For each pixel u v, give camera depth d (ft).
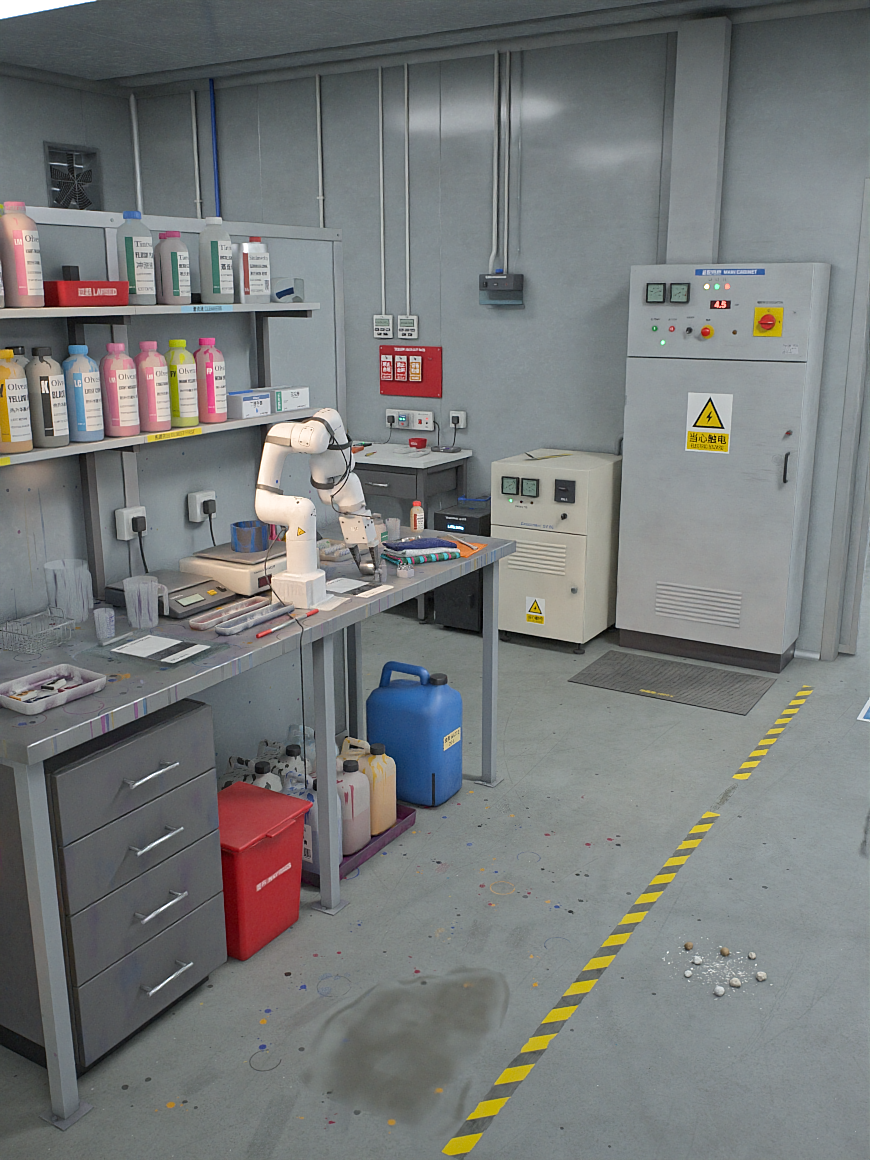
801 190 15.584
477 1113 7.633
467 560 11.177
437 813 12.009
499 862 10.979
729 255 16.303
